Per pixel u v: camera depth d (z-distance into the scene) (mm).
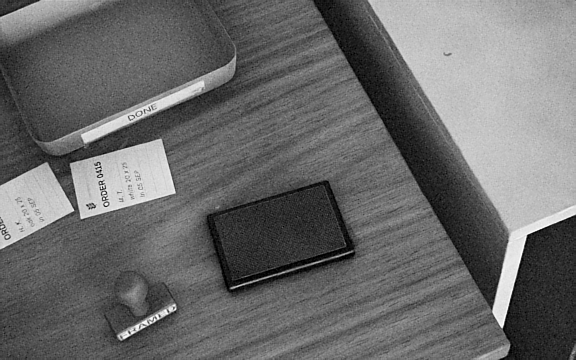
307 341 847
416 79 947
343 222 888
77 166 948
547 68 942
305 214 892
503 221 868
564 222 1229
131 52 1011
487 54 954
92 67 1005
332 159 933
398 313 853
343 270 877
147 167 942
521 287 1474
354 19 1070
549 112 918
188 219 913
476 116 921
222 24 1021
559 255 1285
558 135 905
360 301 861
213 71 950
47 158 956
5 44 1022
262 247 879
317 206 895
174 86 986
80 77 1000
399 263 876
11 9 1051
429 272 870
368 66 1089
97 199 929
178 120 967
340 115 956
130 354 852
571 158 892
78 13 1037
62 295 884
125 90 988
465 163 904
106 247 905
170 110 973
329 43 999
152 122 968
